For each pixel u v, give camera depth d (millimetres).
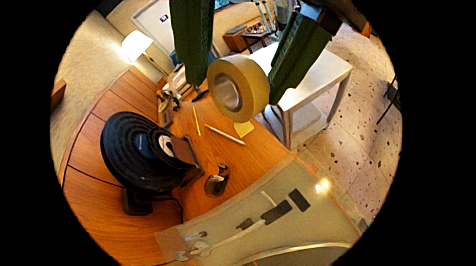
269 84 75
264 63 567
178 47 56
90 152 175
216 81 97
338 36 1150
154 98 895
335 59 354
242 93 75
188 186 366
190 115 551
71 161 93
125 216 158
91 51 307
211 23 58
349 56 912
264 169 286
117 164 164
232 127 401
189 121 532
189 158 373
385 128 382
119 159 177
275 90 73
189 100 625
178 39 52
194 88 667
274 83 69
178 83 666
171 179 285
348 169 571
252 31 1507
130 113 311
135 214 181
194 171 350
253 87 67
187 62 66
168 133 406
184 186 359
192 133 483
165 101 759
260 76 70
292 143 836
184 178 351
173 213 306
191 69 72
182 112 601
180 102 668
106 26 601
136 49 812
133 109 530
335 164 668
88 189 108
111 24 784
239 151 346
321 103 968
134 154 229
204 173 357
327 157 737
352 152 604
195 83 85
